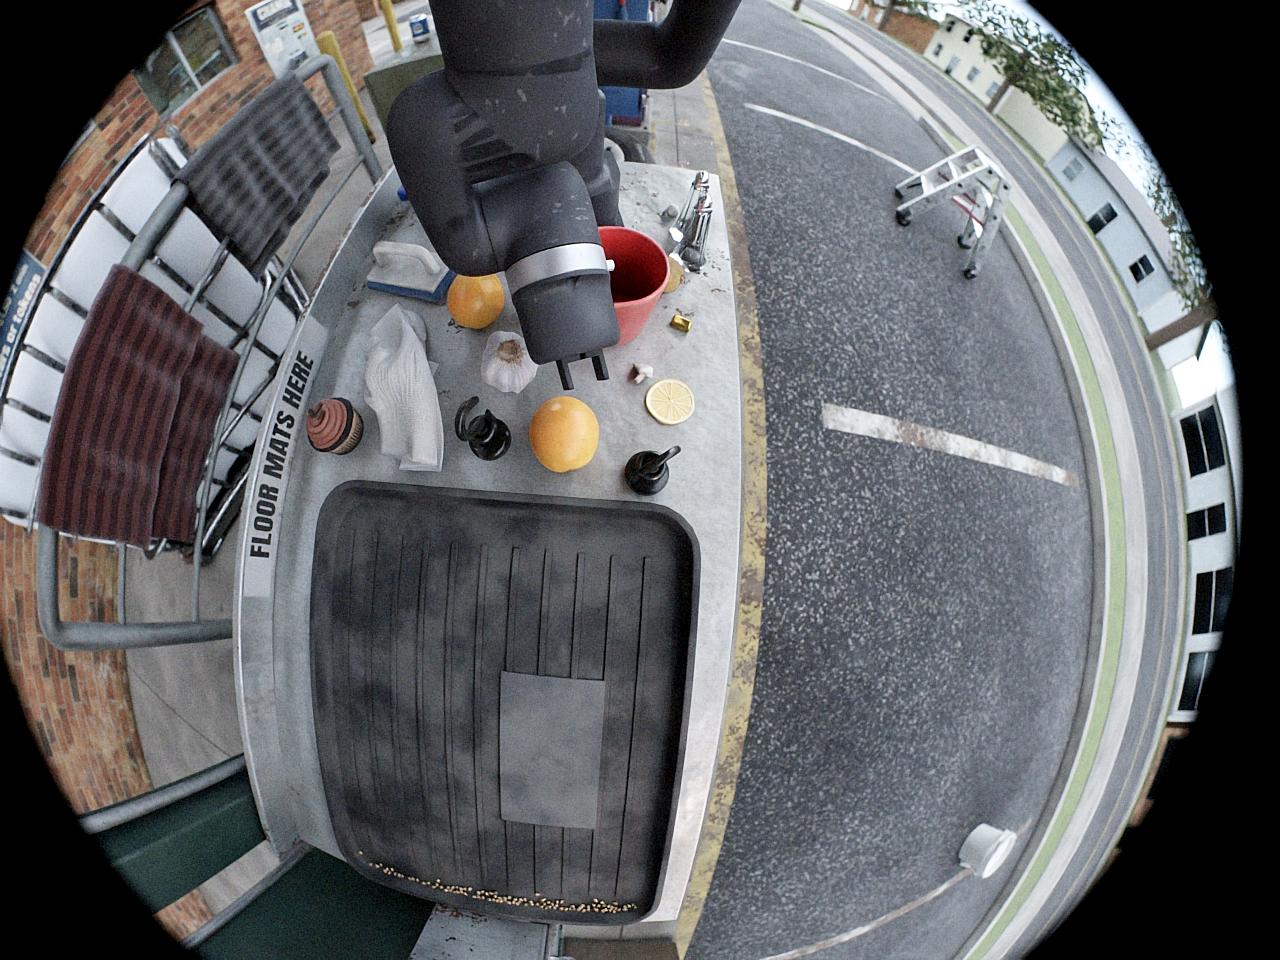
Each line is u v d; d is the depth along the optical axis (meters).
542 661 0.329
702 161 1.586
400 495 0.351
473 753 0.305
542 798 0.296
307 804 0.267
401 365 0.318
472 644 0.331
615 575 0.349
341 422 0.334
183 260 0.411
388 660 0.321
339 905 0.241
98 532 0.177
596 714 0.319
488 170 0.162
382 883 0.233
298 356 0.345
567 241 0.226
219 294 0.573
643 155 0.705
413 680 0.318
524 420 0.384
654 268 0.347
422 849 0.268
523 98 0.120
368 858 0.254
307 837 0.251
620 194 0.467
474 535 0.353
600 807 0.296
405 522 0.352
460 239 0.207
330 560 0.337
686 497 0.374
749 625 1.108
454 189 0.165
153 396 0.270
